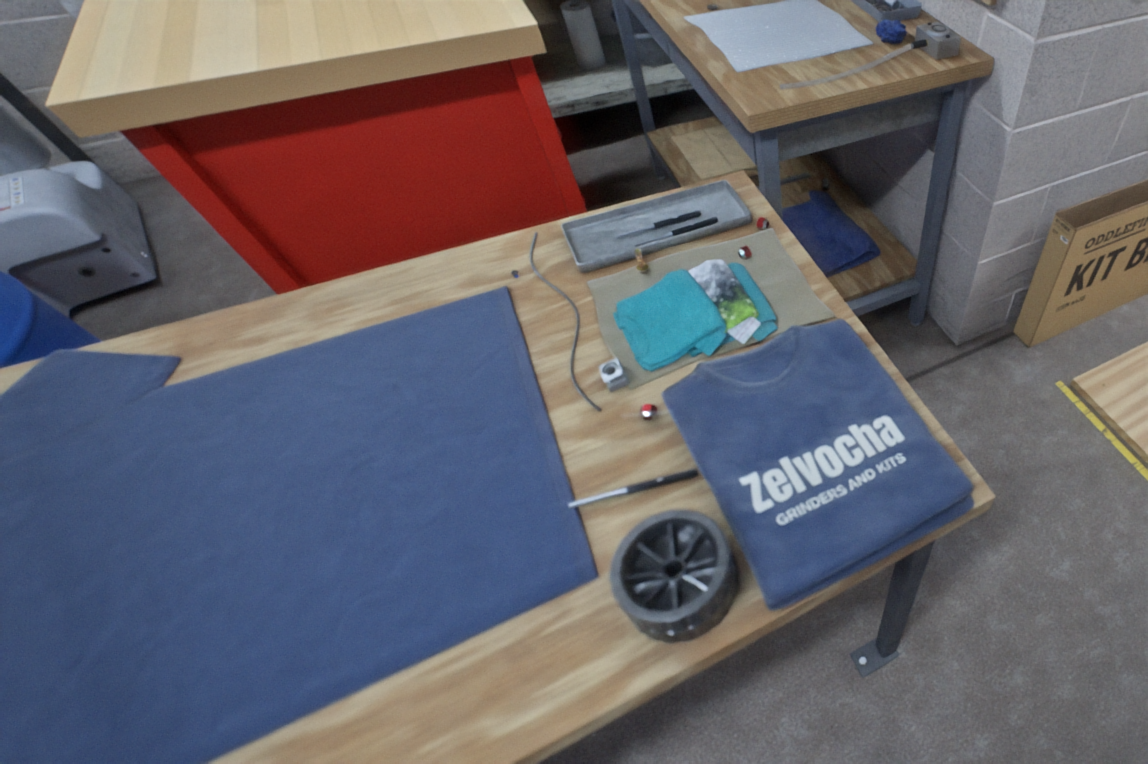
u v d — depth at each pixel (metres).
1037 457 1.766
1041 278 1.848
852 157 2.182
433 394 0.818
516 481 0.744
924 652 1.416
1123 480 1.731
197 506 0.705
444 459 0.758
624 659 0.629
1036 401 1.894
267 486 0.724
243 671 0.601
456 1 1.254
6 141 1.871
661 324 0.908
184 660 0.605
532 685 0.610
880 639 1.346
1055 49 1.317
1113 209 1.839
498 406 0.811
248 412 0.787
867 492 0.725
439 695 0.600
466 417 0.798
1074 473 1.738
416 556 0.681
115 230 1.942
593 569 0.680
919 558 0.947
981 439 1.796
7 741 0.557
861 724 1.317
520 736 0.582
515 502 0.727
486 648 0.629
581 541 0.699
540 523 0.712
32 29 1.985
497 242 1.023
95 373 0.814
